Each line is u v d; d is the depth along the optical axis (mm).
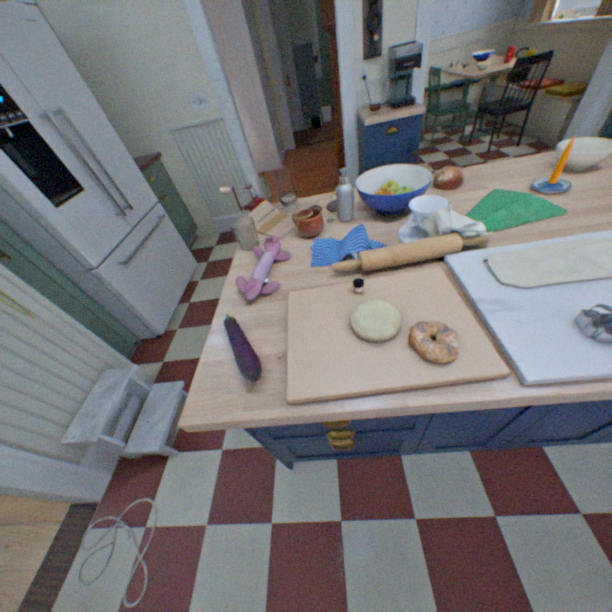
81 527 1198
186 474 1278
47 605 1031
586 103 2257
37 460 1039
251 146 4087
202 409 504
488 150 3194
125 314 1745
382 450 1008
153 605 979
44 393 1109
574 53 3028
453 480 1073
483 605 839
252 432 798
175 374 1720
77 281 1523
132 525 1170
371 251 666
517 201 775
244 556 1028
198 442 1377
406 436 852
